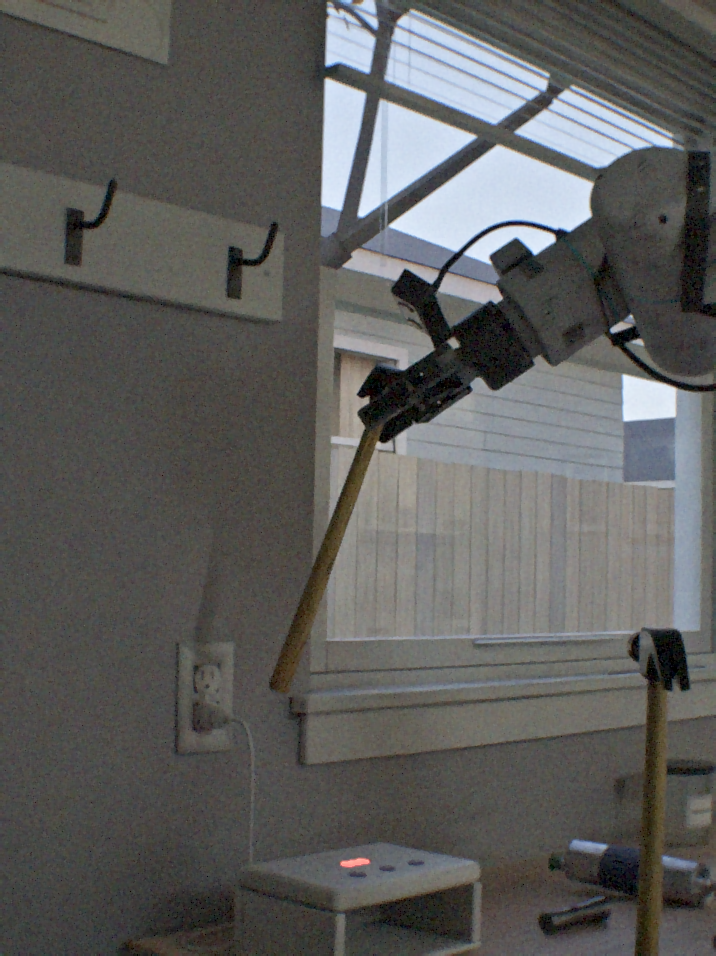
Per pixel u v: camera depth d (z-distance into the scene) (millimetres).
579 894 1513
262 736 1419
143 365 1328
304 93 1503
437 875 1234
